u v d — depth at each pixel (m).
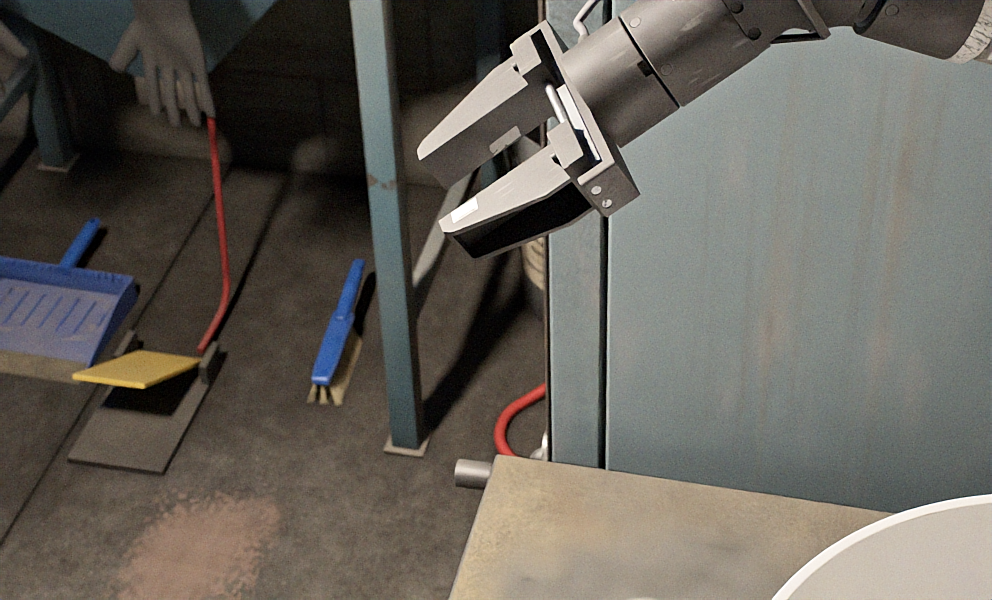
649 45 0.874
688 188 1.213
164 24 2.200
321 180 3.177
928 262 1.205
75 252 2.946
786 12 0.858
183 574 2.458
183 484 2.594
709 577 1.239
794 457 1.347
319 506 2.550
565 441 1.396
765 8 0.857
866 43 1.112
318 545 2.491
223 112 3.156
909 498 1.345
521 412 2.688
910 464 1.323
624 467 1.396
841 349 1.270
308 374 2.772
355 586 2.431
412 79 3.015
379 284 2.433
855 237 1.206
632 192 0.856
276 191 3.155
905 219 1.188
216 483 2.593
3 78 3.226
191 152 3.232
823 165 1.176
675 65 0.874
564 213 0.879
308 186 3.164
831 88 1.138
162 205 3.133
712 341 1.294
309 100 3.095
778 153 1.178
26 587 2.453
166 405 2.710
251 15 2.364
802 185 1.190
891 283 1.224
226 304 2.861
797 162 1.179
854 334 1.259
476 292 2.916
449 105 3.031
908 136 1.147
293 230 3.064
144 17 2.215
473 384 2.741
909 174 1.165
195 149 3.225
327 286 2.941
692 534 1.271
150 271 2.987
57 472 2.623
